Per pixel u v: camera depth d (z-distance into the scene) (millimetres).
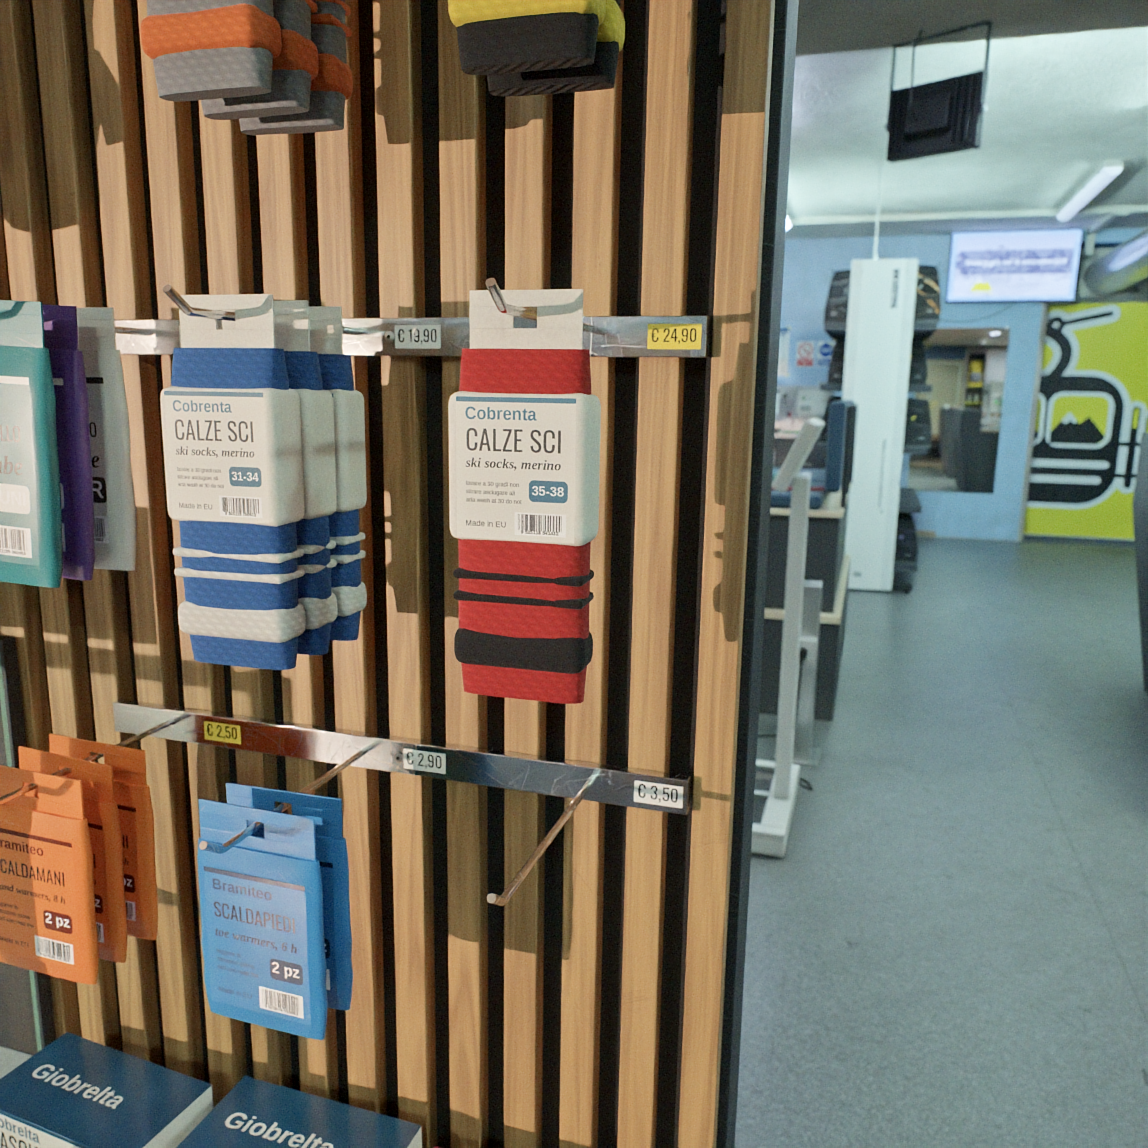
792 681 2707
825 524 3595
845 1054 1819
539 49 521
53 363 704
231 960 715
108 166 828
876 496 5976
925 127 2990
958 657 4604
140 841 813
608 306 720
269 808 727
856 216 7314
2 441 687
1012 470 8256
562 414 546
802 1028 1892
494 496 566
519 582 576
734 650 739
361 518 821
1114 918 2312
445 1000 909
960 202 6739
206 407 615
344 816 878
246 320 616
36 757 792
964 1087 1738
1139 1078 1768
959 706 3876
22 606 951
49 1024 1033
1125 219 7274
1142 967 2114
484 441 561
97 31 808
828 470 3558
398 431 791
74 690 952
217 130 791
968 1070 1782
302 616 654
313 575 671
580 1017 842
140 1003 1000
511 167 723
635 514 744
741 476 714
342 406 683
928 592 6119
